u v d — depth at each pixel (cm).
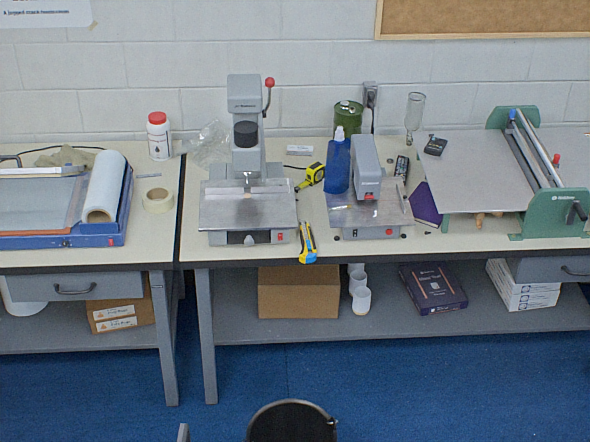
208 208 269.8
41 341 315.6
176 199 289.2
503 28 302.0
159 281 273.5
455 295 335.2
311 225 278.8
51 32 290.3
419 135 306.2
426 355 343.6
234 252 266.3
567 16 300.9
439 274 345.5
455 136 306.2
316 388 327.8
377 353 343.9
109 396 322.1
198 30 294.2
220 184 281.0
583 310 336.5
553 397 326.8
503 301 339.5
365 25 298.1
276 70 307.3
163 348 295.3
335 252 267.5
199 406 319.1
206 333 291.9
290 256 265.3
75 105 310.3
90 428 309.5
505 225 281.3
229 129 322.7
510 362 341.5
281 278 319.4
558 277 285.2
